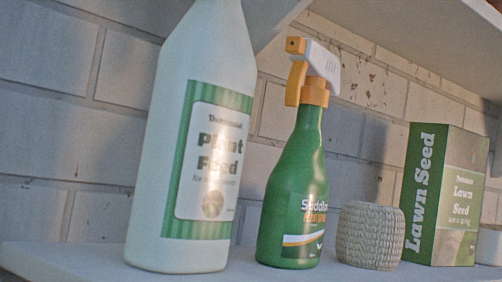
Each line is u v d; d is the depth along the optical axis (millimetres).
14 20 485
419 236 802
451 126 808
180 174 459
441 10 681
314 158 598
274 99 728
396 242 670
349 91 846
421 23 745
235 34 501
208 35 477
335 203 837
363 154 883
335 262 680
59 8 514
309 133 603
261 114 712
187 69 466
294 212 572
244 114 508
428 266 785
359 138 873
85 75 536
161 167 461
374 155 906
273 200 579
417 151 827
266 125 720
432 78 1031
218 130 481
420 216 806
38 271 444
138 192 470
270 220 577
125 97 569
